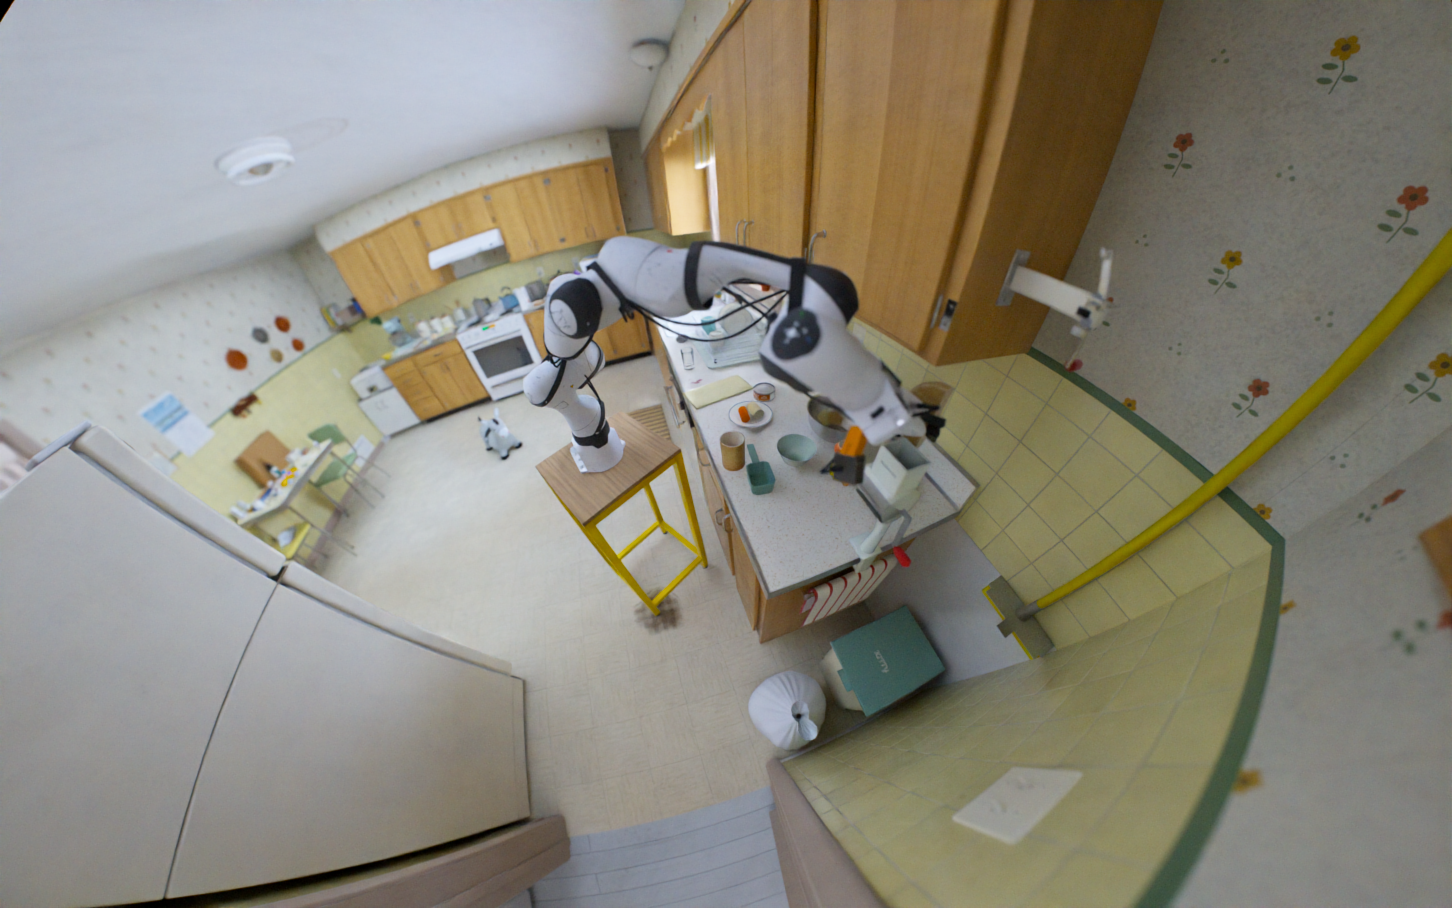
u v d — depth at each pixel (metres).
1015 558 0.628
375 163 1.034
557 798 0.904
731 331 1.510
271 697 0.277
